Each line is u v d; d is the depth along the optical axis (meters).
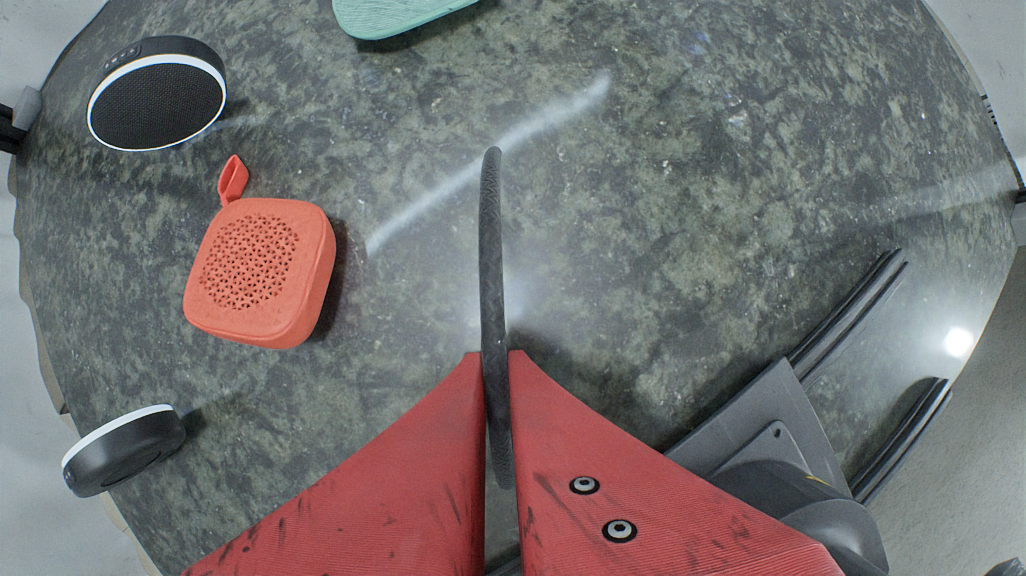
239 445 0.266
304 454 0.266
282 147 0.272
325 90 0.273
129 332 0.269
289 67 0.274
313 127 0.272
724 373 0.266
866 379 0.265
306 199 0.271
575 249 0.269
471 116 0.271
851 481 0.260
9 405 0.201
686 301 0.267
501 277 0.096
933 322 0.266
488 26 0.274
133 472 0.226
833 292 0.267
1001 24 0.176
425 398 0.077
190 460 0.266
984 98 0.706
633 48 0.273
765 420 0.239
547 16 0.274
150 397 0.267
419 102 0.272
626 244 0.269
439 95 0.272
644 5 0.274
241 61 0.274
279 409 0.267
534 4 0.274
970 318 0.265
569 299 0.268
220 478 0.265
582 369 0.267
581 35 0.273
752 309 0.267
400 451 0.059
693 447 0.238
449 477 0.053
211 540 0.264
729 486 0.213
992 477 0.284
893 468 0.243
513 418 0.072
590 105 0.271
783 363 0.240
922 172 0.269
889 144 0.270
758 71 0.272
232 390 0.267
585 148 0.271
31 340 0.261
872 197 0.269
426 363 0.267
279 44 0.274
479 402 0.081
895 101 0.271
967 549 0.245
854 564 0.132
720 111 0.271
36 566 0.133
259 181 0.271
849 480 0.262
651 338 0.267
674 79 0.272
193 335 0.268
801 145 0.270
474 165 0.271
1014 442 0.277
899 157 0.270
